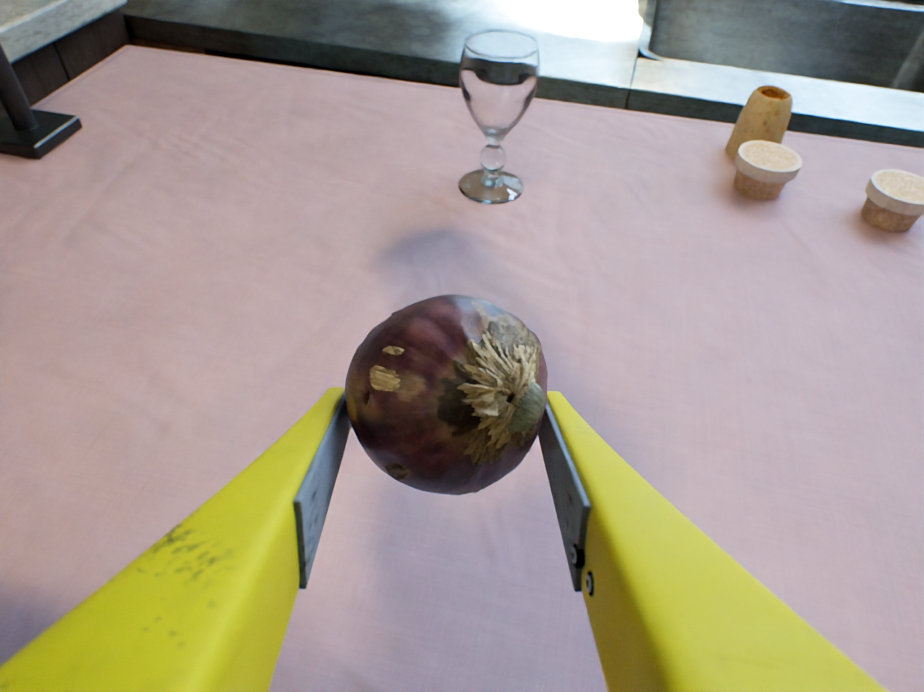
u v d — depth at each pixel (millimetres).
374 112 620
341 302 429
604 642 87
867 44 987
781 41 1015
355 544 309
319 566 301
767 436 363
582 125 617
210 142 569
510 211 511
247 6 854
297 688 264
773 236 500
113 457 339
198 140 571
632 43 811
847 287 459
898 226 505
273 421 359
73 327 404
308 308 424
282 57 805
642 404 377
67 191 508
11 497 320
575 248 480
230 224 486
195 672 63
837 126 691
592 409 373
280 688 264
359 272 452
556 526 320
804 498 336
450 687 267
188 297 427
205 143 568
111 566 297
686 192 540
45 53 723
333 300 430
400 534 314
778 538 319
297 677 267
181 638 67
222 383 376
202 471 334
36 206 493
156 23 818
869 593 301
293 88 650
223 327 409
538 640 281
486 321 121
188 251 461
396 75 782
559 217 507
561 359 400
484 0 903
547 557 308
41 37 694
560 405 137
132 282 436
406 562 304
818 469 349
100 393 368
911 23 956
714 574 80
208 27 804
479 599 293
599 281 454
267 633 83
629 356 404
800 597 299
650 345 411
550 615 289
